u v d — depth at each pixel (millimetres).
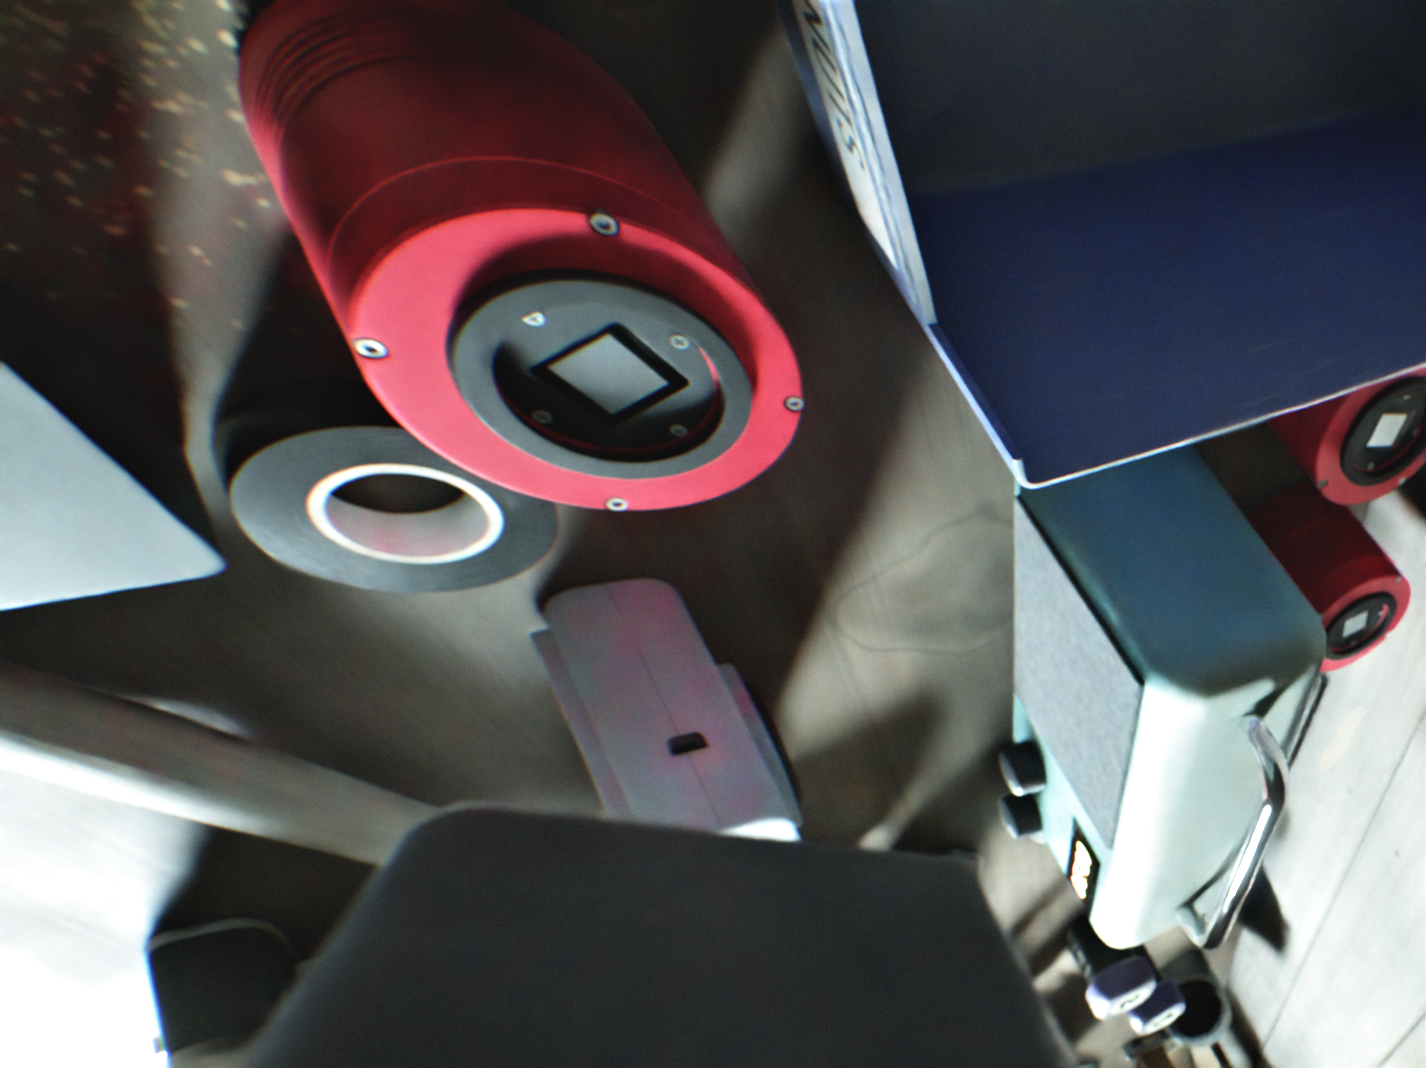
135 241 257
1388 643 655
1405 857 760
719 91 285
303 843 367
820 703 480
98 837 365
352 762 386
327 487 294
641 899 58
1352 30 363
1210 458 490
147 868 382
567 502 264
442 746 398
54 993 405
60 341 259
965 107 313
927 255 310
